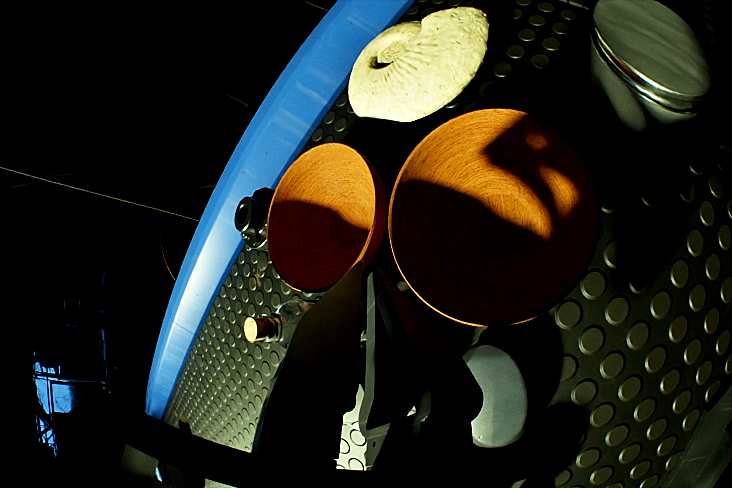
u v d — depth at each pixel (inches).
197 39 71.37
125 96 111.39
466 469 2.06
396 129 9.33
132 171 22.69
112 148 124.35
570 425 4.02
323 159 9.15
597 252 4.71
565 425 4.11
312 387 2.20
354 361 2.59
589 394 3.98
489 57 7.24
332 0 16.38
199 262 15.09
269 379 11.37
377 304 4.50
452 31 6.16
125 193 90.27
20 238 62.90
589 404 3.89
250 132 12.98
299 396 2.18
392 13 10.21
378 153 9.67
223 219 14.08
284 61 89.96
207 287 15.81
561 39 5.48
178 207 113.05
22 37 33.61
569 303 4.99
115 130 119.33
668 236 3.30
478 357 5.46
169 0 87.37
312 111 12.12
